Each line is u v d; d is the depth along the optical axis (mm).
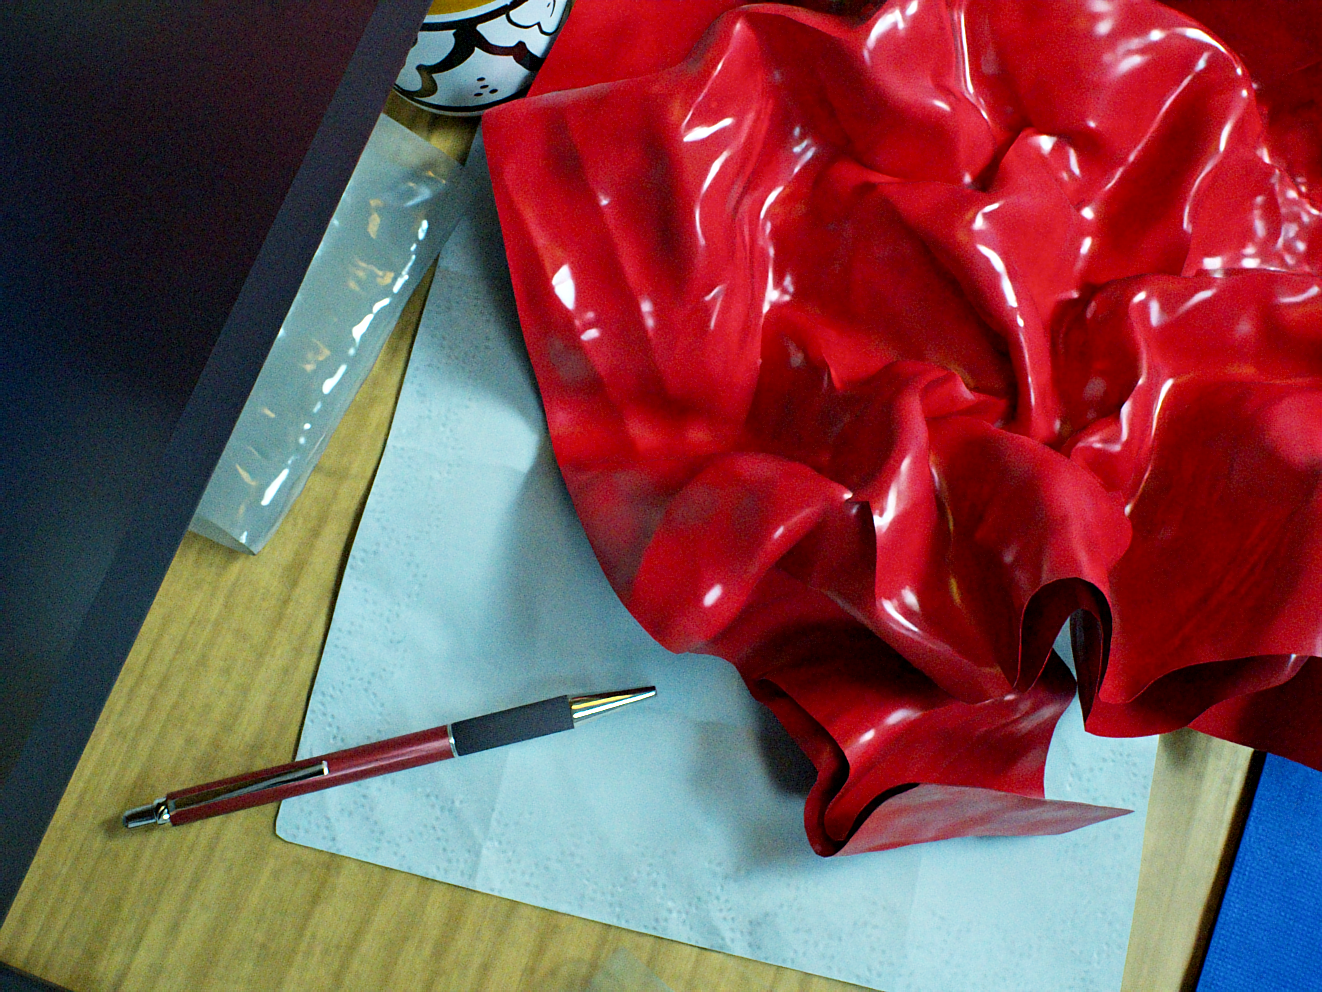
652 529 346
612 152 366
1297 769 370
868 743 334
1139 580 355
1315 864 363
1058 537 303
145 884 371
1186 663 322
